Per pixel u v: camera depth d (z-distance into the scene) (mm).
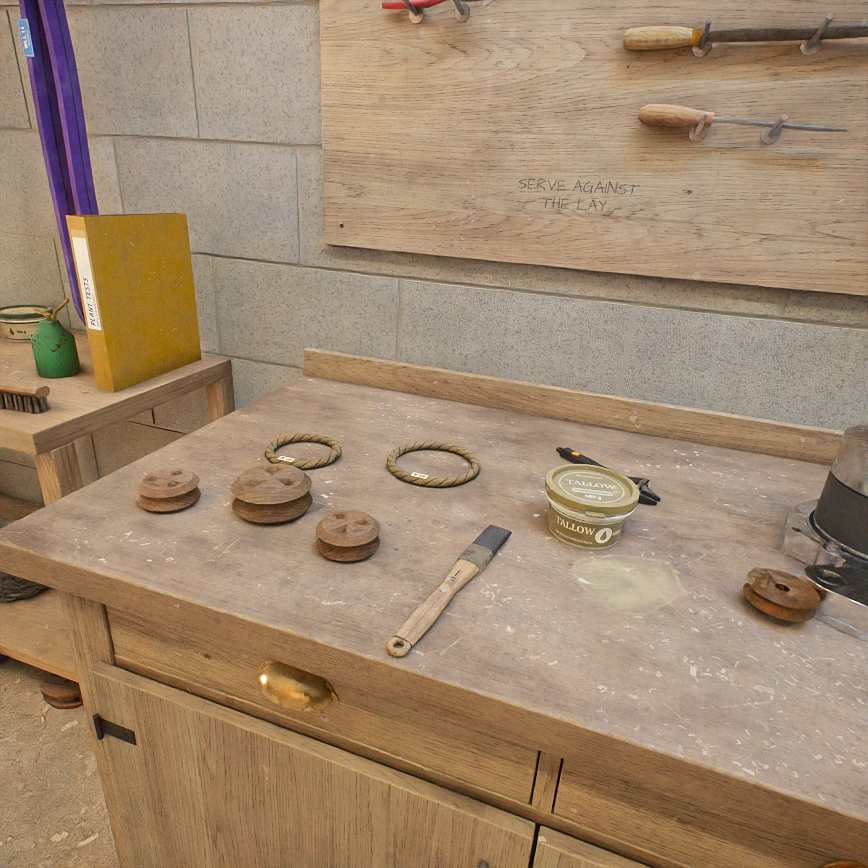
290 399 1157
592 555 720
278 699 640
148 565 654
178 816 804
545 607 626
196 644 699
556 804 594
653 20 881
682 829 551
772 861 529
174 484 763
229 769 724
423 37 992
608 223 996
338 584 641
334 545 663
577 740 499
